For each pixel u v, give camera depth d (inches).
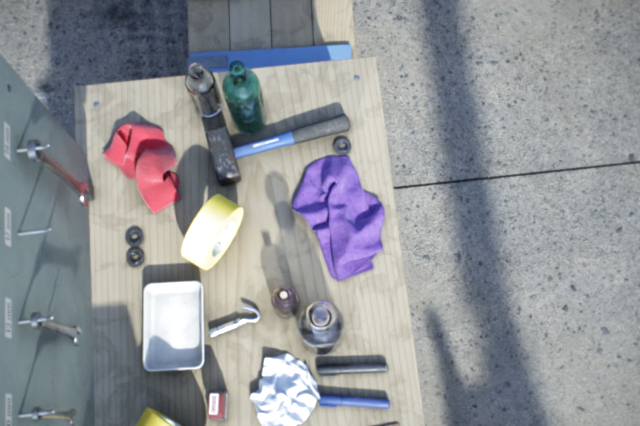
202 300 59.46
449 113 98.22
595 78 99.16
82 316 54.33
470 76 99.43
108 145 64.09
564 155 96.69
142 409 58.87
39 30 101.64
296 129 62.90
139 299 60.93
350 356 59.67
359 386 59.11
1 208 41.93
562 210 94.96
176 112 64.74
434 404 89.48
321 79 65.33
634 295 92.32
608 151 96.75
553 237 94.15
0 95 43.51
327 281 61.11
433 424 88.94
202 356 58.44
